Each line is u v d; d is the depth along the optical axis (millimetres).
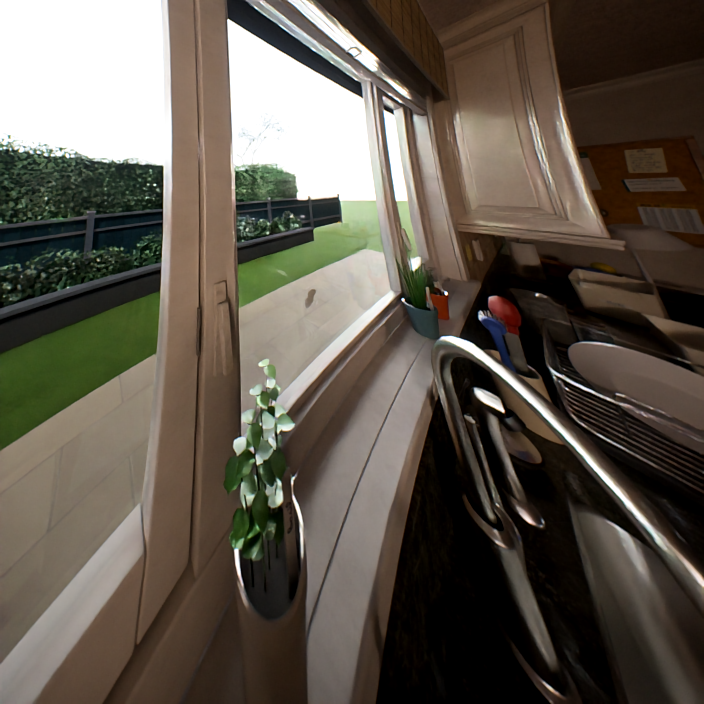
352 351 563
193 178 349
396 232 863
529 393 339
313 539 344
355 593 316
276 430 294
